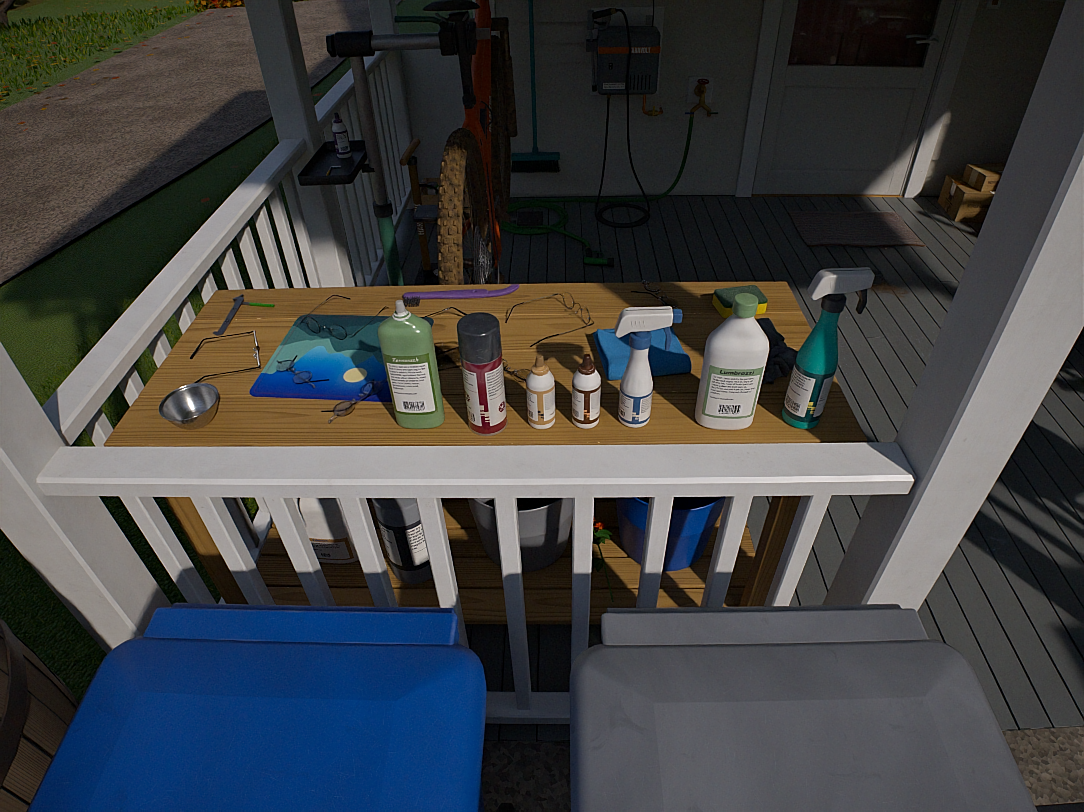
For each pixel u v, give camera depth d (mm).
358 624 825
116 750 679
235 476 972
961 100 3470
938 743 666
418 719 710
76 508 1072
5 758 756
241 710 715
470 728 720
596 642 1731
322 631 818
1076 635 1684
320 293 1464
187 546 2003
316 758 675
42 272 3408
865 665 744
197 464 992
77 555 1074
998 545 1919
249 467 985
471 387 1039
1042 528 1960
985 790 631
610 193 3884
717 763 662
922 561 1037
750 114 3542
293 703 721
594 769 672
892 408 2402
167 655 775
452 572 1160
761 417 1117
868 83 3436
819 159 3713
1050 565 1857
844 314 2881
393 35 1778
